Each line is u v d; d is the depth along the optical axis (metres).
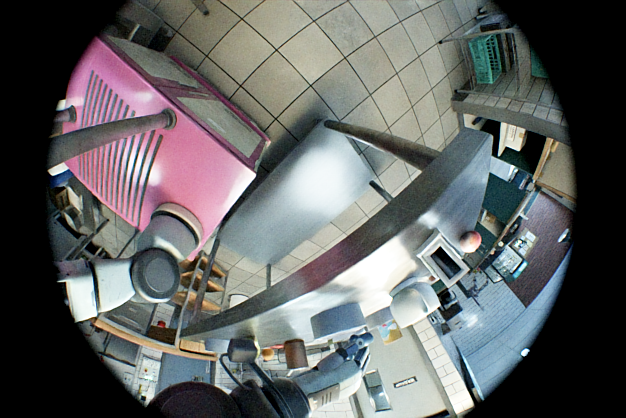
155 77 0.206
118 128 0.105
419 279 0.281
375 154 1.083
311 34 0.585
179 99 0.255
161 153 0.264
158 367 0.770
